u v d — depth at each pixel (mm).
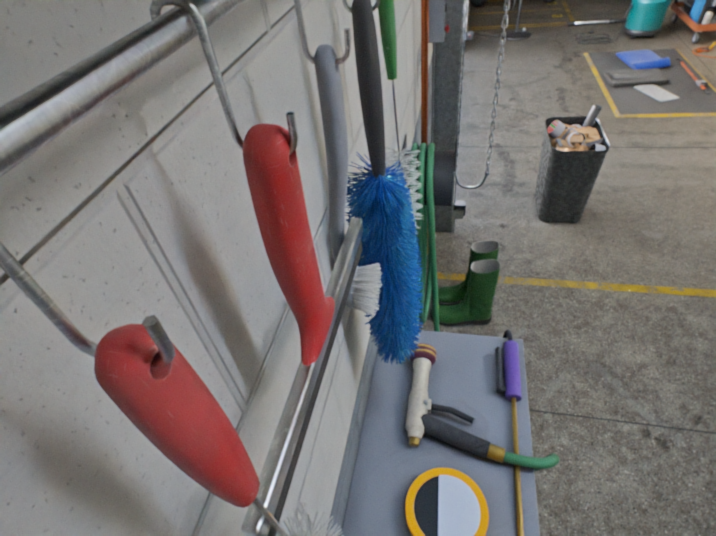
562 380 1886
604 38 4687
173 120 230
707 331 1994
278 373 396
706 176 2812
